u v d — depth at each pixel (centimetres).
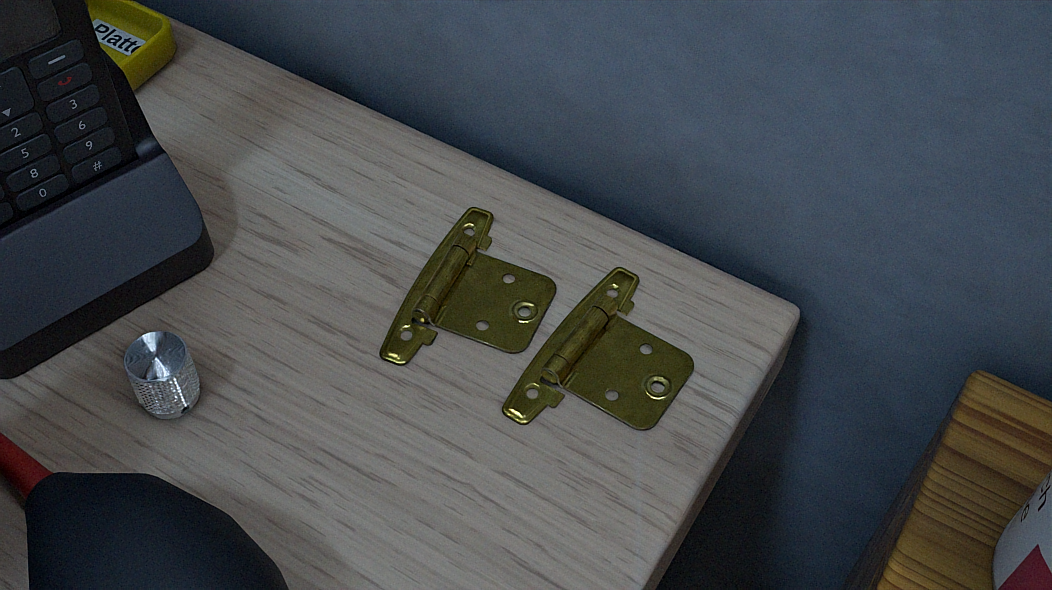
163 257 36.1
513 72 38.9
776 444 45.7
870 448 42.5
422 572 31.4
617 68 36.1
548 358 35.7
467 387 35.1
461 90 41.0
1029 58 28.2
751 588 55.1
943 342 36.7
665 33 34.1
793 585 52.7
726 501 50.8
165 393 33.0
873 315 37.6
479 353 35.9
